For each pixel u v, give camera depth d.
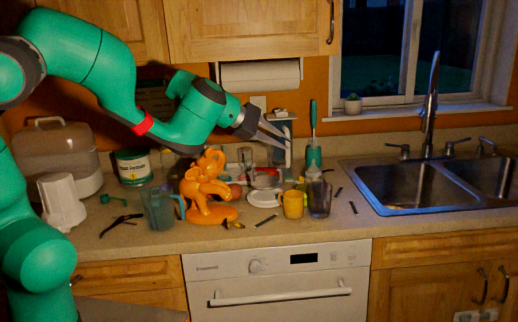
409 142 1.689
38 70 0.547
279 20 1.176
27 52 0.529
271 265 1.151
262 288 1.184
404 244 1.186
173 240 1.091
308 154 1.560
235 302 1.120
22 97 0.531
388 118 1.661
